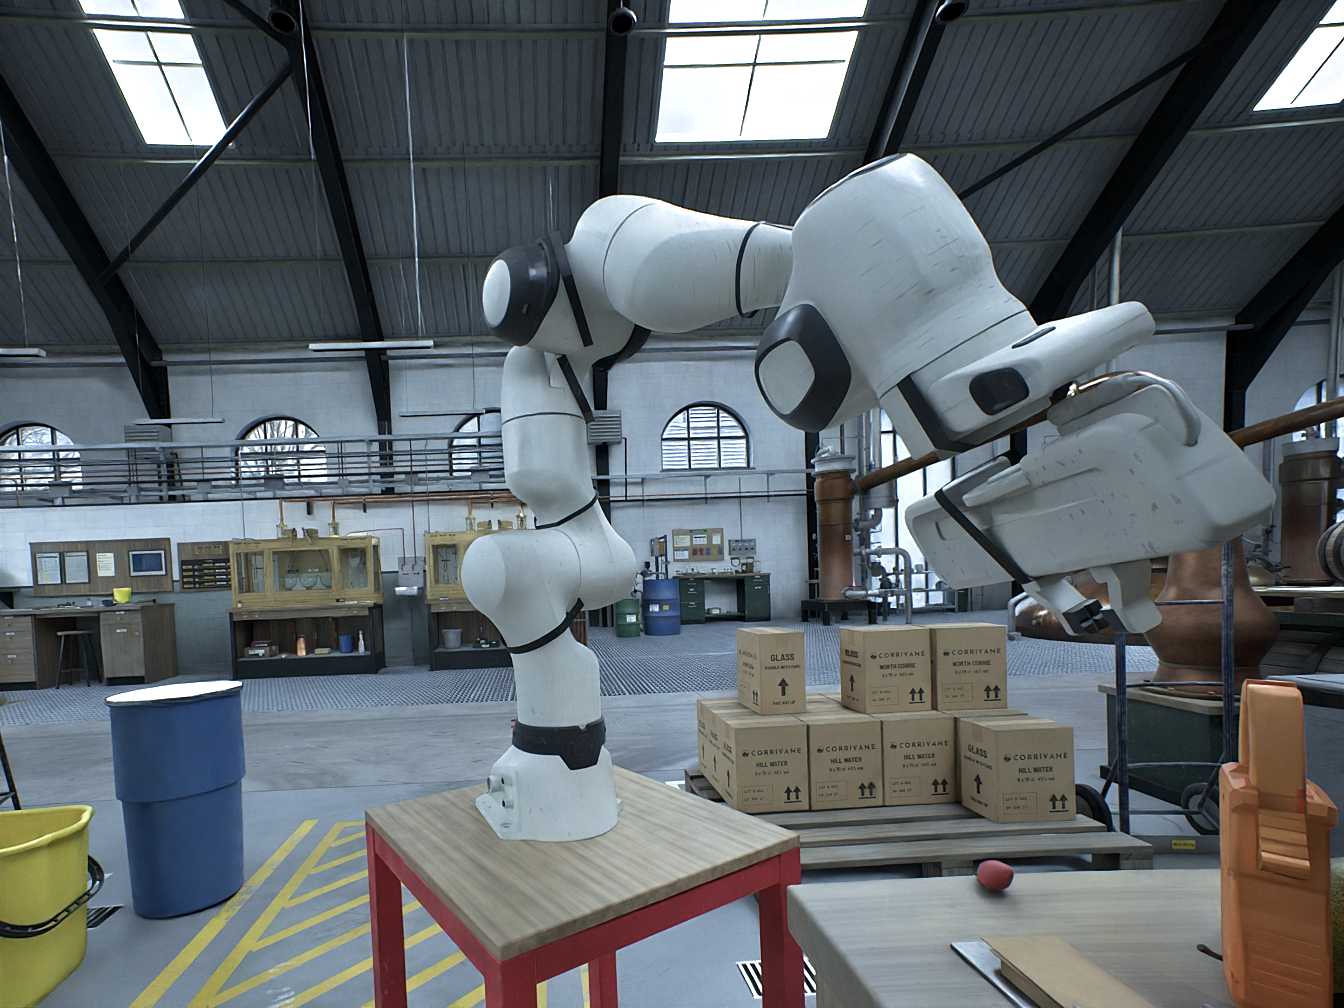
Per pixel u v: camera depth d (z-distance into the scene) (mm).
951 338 377
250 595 7489
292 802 3163
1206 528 309
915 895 527
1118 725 2301
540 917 638
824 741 2407
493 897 681
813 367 447
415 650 8073
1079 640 7740
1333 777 2168
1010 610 8123
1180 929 476
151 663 7410
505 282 719
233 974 1789
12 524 7812
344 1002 1648
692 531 12569
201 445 7870
